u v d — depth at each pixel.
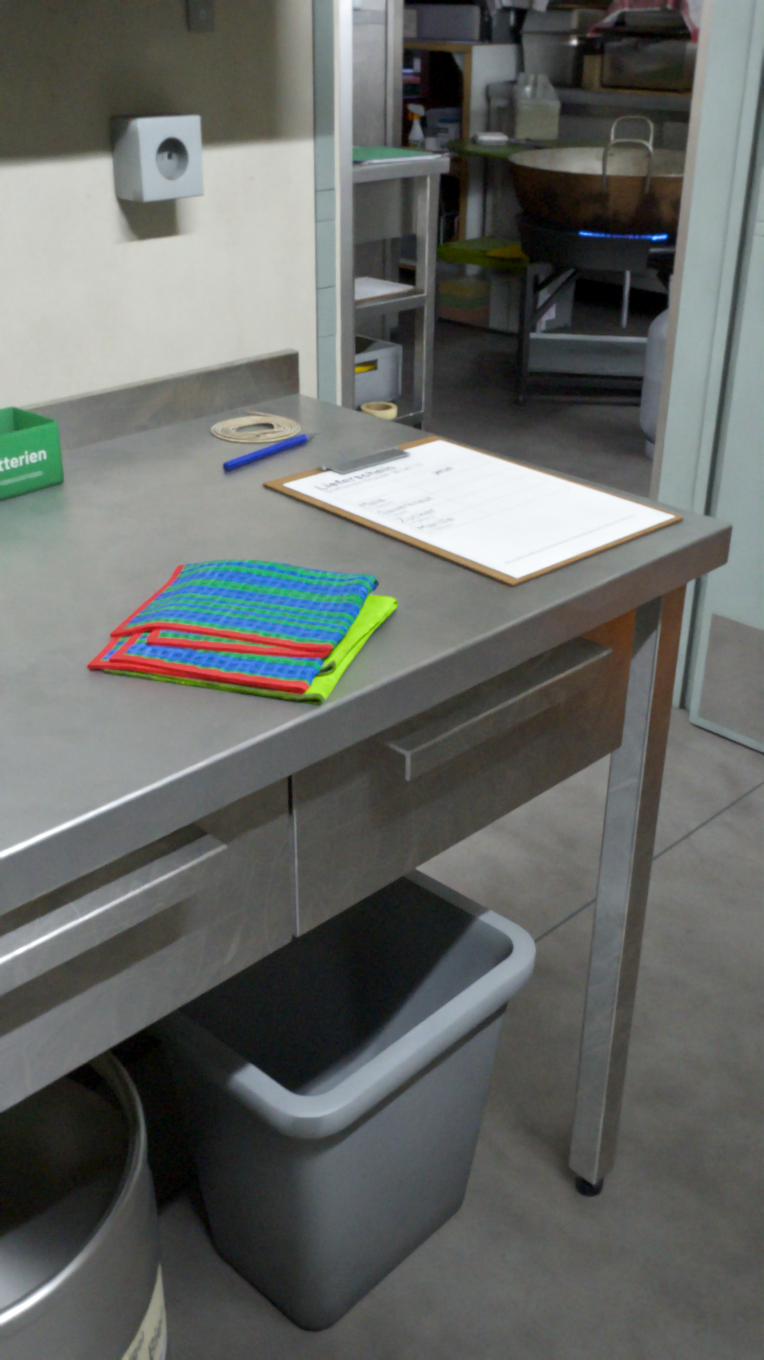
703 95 2.203
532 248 4.409
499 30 5.828
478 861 2.177
